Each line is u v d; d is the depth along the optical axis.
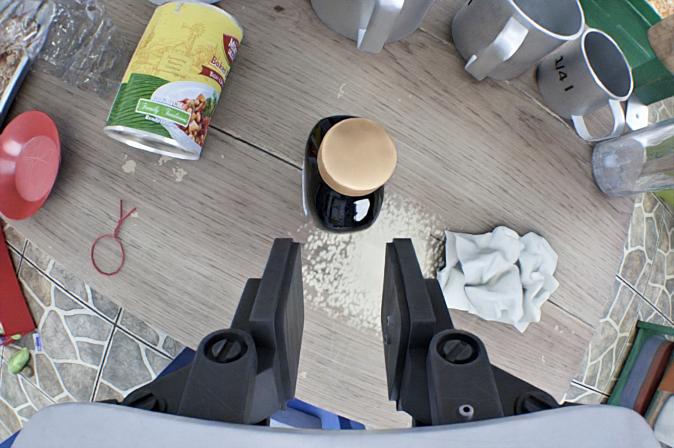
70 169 0.276
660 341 1.013
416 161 0.298
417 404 0.077
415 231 0.296
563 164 0.310
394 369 0.086
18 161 0.269
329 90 0.294
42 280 1.001
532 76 0.310
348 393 0.291
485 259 0.273
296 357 0.101
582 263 0.310
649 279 1.175
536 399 0.061
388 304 0.103
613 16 0.388
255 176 0.289
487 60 0.242
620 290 1.157
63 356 1.001
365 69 0.297
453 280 0.289
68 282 1.010
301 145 0.292
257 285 0.103
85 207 0.277
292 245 0.109
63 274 1.009
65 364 1.001
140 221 0.281
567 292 0.308
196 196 0.285
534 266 0.273
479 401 0.059
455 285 0.286
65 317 1.006
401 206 0.297
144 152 0.282
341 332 0.291
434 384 0.064
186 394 0.062
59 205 0.275
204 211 0.285
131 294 0.279
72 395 0.999
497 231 0.287
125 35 0.282
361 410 0.291
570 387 1.133
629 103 0.318
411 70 0.300
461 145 0.302
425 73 0.301
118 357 1.019
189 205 0.285
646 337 1.096
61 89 0.276
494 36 0.248
